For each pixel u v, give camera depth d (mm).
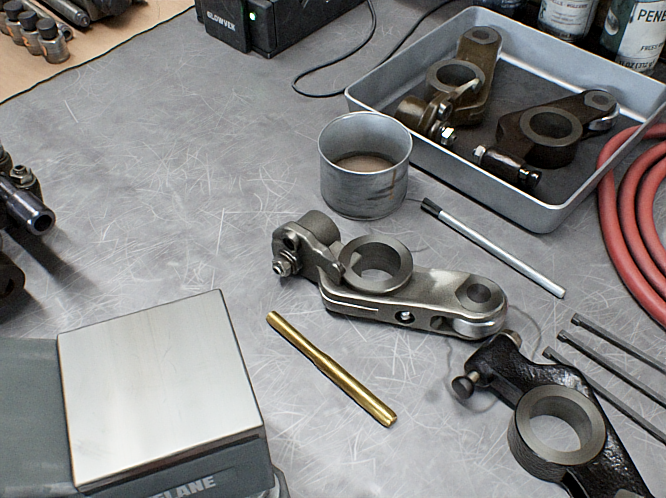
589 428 455
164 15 841
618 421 484
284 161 668
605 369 512
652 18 686
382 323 541
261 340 532
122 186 648
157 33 821
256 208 626
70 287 569
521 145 634
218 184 648
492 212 620
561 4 742
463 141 680
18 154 679
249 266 581
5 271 514
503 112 710
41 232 526
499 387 485
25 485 315
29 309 554
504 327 538
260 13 742
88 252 594
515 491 452
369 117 623
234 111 721
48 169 664
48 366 367
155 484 350
